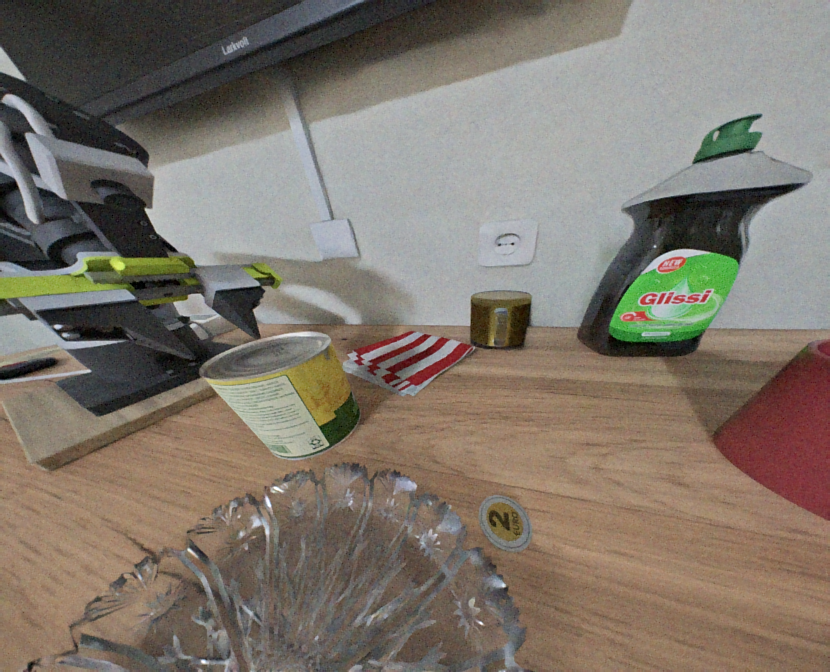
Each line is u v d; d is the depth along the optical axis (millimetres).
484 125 269
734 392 187
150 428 198
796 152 227
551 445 150
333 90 283
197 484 142
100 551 111
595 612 81
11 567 107
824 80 201
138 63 257
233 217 420
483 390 216
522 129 263
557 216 303
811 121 214
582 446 148
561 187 285
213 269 193
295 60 276
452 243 354
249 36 223
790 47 196
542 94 244
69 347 208
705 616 78
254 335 195
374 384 241
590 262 324
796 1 184
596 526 106
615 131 247
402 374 244
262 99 306
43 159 106
